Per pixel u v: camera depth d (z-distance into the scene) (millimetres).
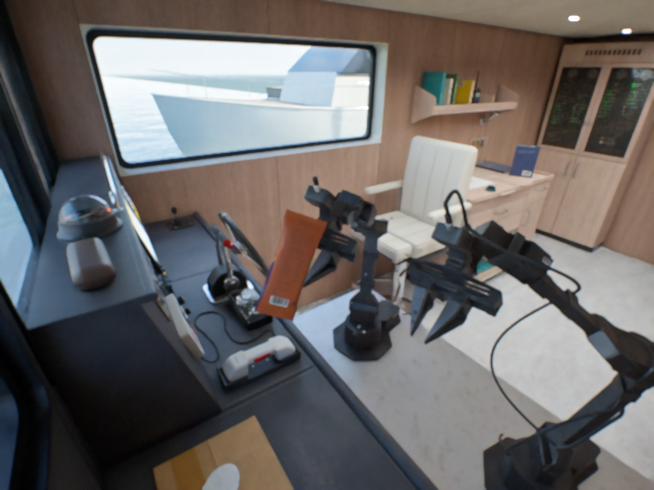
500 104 2609
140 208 1636
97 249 601
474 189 2344
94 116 1395
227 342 943
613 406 554
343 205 657
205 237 1539
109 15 1295
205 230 1607
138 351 579
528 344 2193
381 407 946
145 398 624
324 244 634
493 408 943
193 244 1476
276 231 2134
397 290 2299
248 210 1967
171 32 1481
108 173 1029
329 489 609
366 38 1955
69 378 530
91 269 543
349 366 1078
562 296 542
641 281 2874
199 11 1454
